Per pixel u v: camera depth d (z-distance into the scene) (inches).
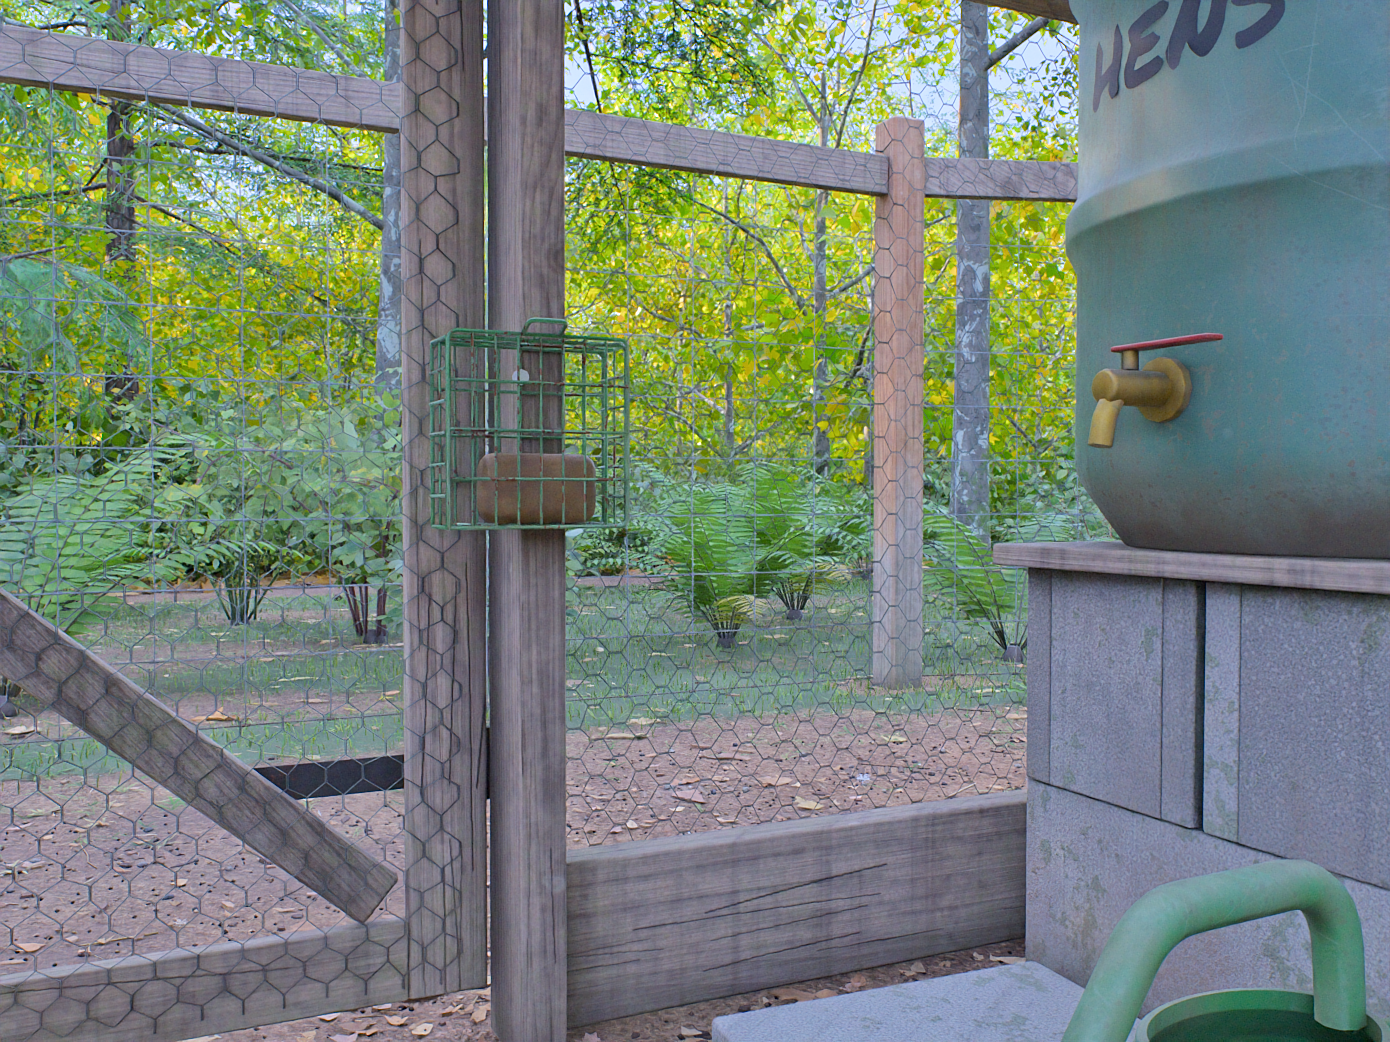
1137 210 35.45
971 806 46.67
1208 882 21.63
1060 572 41.20
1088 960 40.42
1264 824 33.93
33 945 46.77
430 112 37.67
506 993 38.19
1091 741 39.95
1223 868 35.36
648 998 40.84
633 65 235.16
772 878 42.80
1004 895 47.33
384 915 50.07
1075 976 40.99
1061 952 41.60
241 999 35.86
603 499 37.34
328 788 37.60
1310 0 31.61
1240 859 34.81
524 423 36.37
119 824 64.23
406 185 37.43
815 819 44.75
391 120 89.13
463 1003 41.72
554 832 37.12
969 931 46.64
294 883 54.54
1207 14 33.63
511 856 37.54
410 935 38.09
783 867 42.98
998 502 346.03
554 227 36.62
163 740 34.88
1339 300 31.37
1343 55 31.19
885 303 108.85
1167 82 34.81
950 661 126.47
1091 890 40.26
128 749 34.49
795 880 43.21
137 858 58.11
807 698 103.48
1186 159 33.85
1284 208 32.14
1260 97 32.51
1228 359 33.28
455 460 35.33
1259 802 34.06
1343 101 31.22
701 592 136.84
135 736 34.56
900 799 69.66
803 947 43.43
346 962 37.25
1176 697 36.67
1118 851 39.13
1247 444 32.94
